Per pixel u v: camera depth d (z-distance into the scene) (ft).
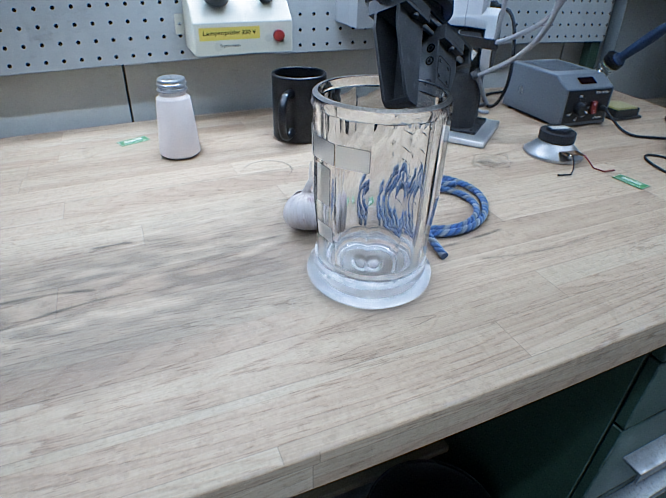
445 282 1.460
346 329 1.273
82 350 1.176
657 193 2.051
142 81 2.625
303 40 2.703
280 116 2.187
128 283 1.412
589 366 1.270
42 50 2.222
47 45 2.220
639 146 2.558
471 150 2.403
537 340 1.253
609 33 3.657
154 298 1.357
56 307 1.310
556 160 2.288
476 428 3.195
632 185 2.105
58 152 2.257
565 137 2.276
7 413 1.007
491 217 1.816
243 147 2.350
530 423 2.668
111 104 2.620
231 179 2.037
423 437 1.098
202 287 1.407
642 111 3.157
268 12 2.322
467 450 3.354
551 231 1.740
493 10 2.248
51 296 1.349
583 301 1.396
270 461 0.941
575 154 2.264
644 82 4.246
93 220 1.719
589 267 1.548
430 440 1.119
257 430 1.001
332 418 1.033
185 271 1.471
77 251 1.547
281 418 1.029
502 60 3.508
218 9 2.243
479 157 2.327
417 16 1.235
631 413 2.032
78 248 1.562
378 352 1.204
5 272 1.438
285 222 1.741
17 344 1.184
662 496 3.245
